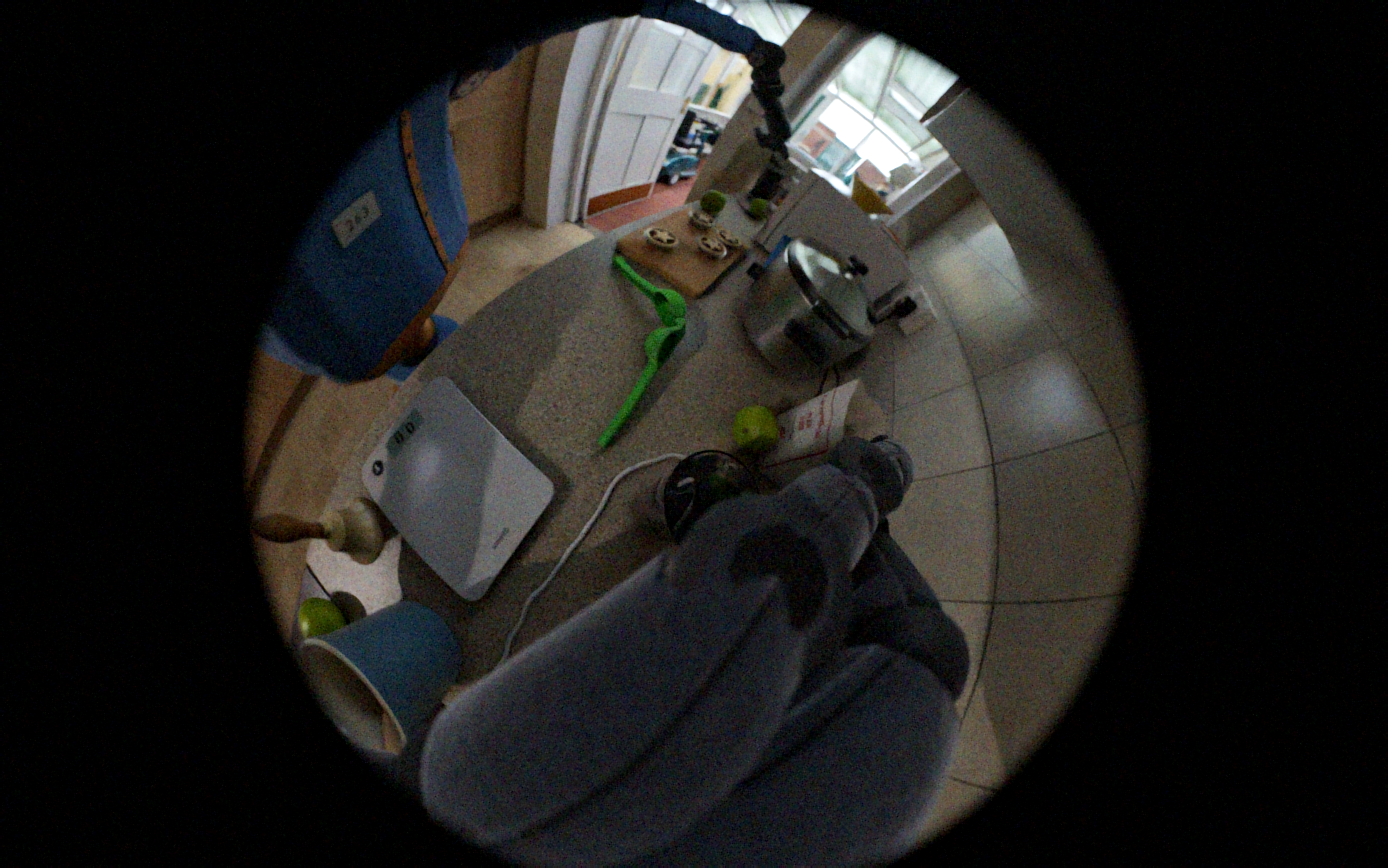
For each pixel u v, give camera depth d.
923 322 0.383
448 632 0.165
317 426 0.462
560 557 0.254
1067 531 0.072
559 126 0.628
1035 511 0.110
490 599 0.207
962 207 0.369
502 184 0.854
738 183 0.746
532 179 0.950
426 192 0.132
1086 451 0.069
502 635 0.200
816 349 0.345
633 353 0.349
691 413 0.365
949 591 0.156
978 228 0.288
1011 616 0.089
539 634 0.219
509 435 0.258
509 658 0.195
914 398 0.337
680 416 0.357
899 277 0.437
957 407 0.251
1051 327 0.120
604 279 0.357
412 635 0.115
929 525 0.217
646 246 0.389
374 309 0.153
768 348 0.412
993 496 0.160
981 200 0.280
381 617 0.101
